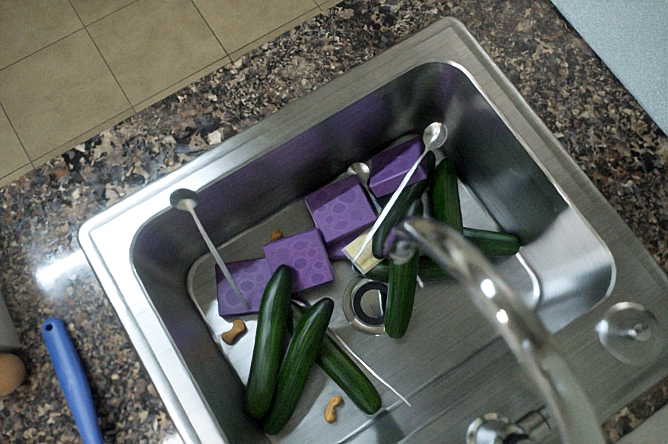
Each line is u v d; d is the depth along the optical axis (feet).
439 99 2.512
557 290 2.440
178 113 2.209
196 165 2.134
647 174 2.143
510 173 2.360
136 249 2.094
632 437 1.841
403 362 2.520
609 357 1.946
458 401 1.913
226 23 5.740
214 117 2.204
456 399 1.946
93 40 5.680
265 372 2.305
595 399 1.907
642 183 2.132
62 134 5.392
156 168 2.144
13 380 1.823
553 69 2.267
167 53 5.641
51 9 5.781
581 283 2.246
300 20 5.752
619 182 2.133
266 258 2.482
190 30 5.716
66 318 1.986
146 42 5.675
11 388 1.831
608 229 2.074
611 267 2.045
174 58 5.625
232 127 2.192
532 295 2.605
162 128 2.191
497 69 2.252
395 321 2.443
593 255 2.140
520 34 2.312
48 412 1.898
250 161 2.154
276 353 2.332
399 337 2.483
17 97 5.501
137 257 2.099
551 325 2.124
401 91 2.392
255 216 2.626
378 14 2.337
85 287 2.017
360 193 2.568
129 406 1.904
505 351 2.189
